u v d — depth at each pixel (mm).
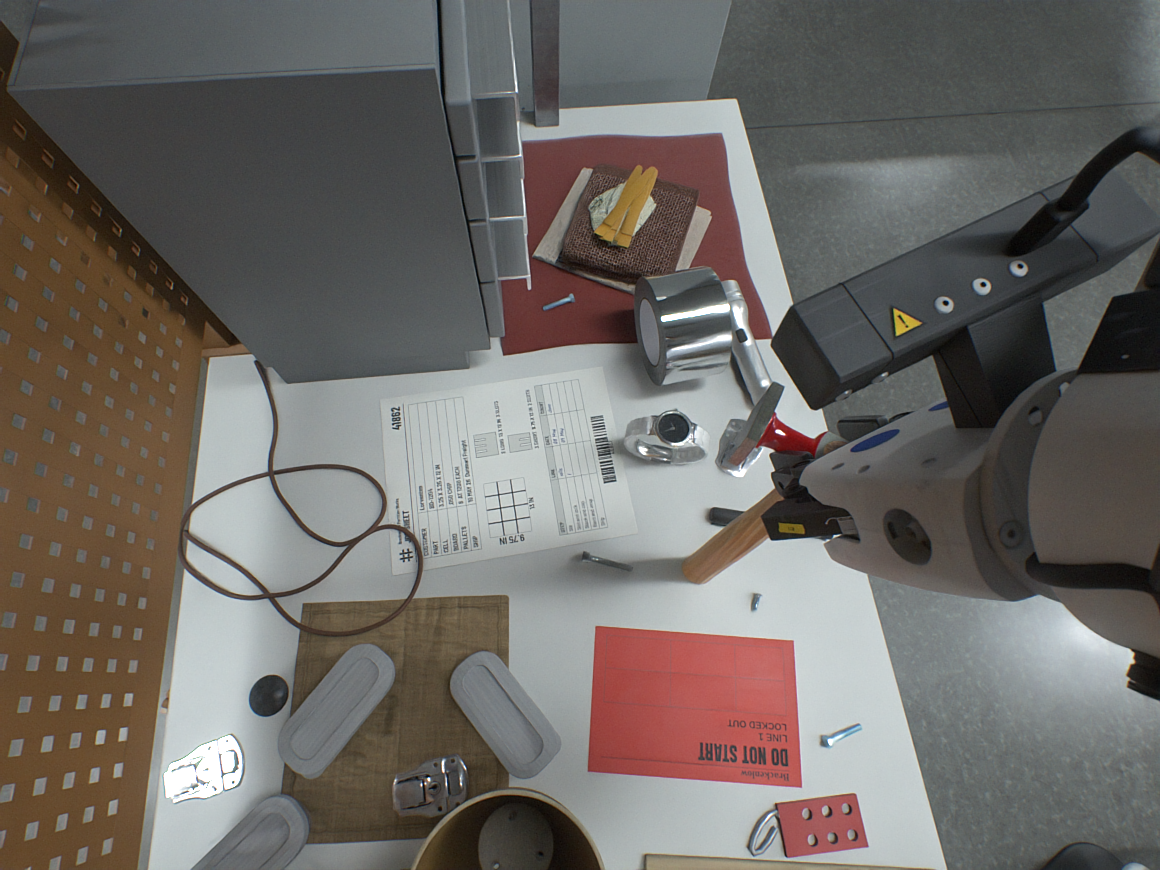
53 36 387
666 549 681
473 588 662
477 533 683
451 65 421
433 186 473
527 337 773
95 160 421
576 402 743
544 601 659
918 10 2361
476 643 641
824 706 626
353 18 398
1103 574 139
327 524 684
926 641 1519
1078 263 190
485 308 634
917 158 2089
